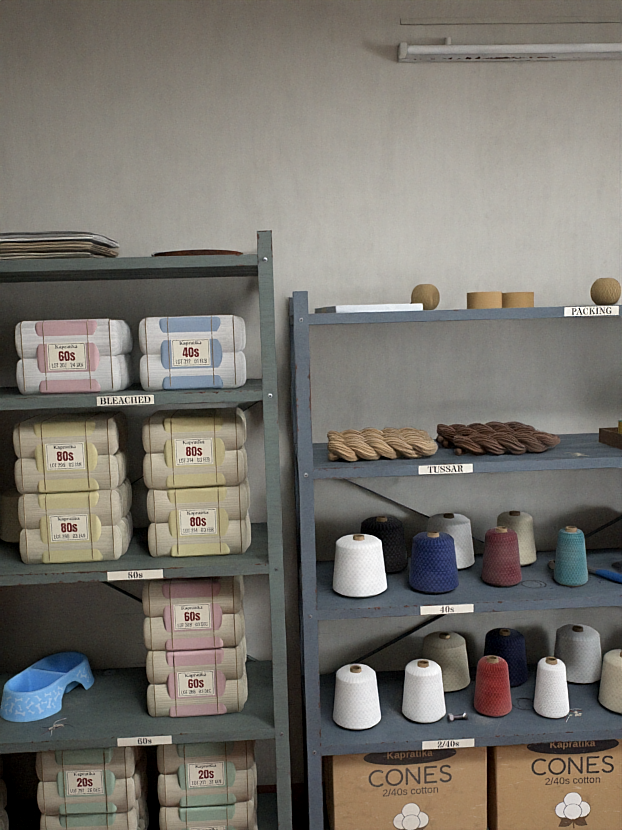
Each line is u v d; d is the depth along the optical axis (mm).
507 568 2282
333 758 2265
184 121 2451
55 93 2421
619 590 2249
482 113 2497
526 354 2591
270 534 2129
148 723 2244
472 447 2219
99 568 2142
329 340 2551
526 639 2701
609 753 2317
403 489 2619
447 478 2623
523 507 2648
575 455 2204
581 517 2663
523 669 2519
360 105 2474
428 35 2462
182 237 2490
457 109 2491
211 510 2204
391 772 2283
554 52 2441
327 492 2607
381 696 2489
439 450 2355
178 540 2206
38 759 2257
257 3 2424
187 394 2078
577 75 2500
